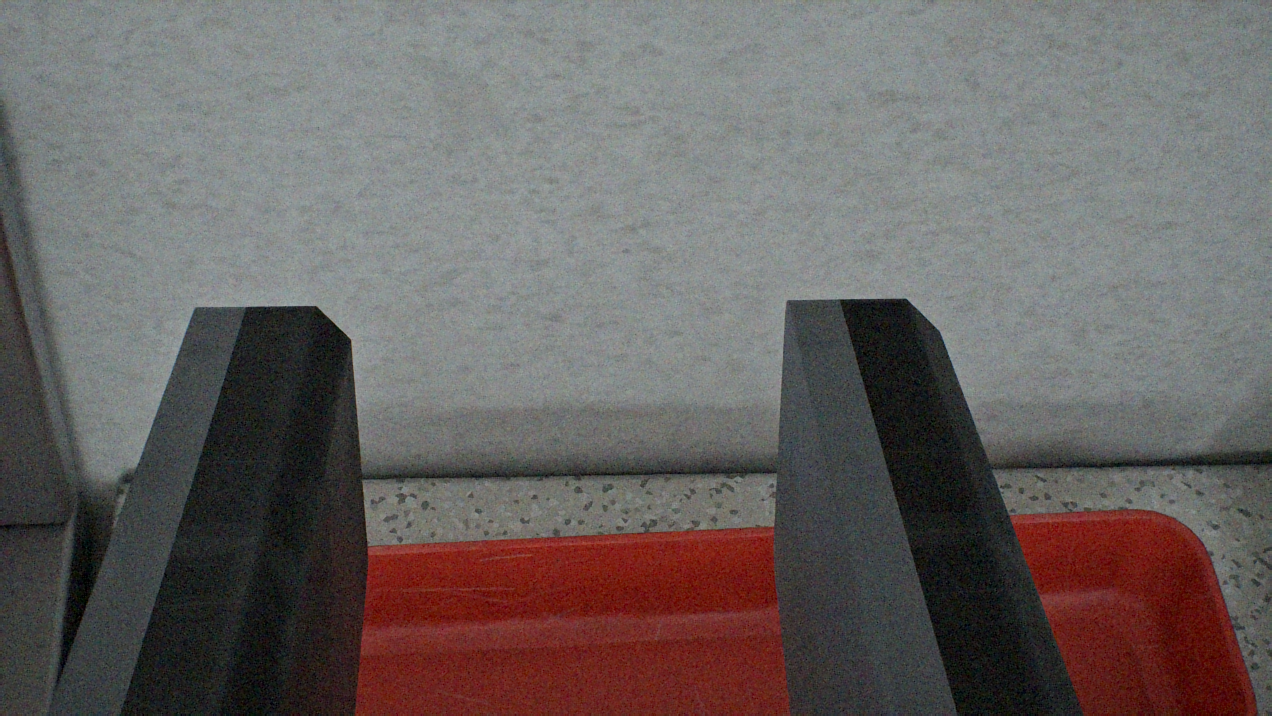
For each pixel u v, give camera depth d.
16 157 0.542
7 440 0.596
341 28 0.515
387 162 0.552
